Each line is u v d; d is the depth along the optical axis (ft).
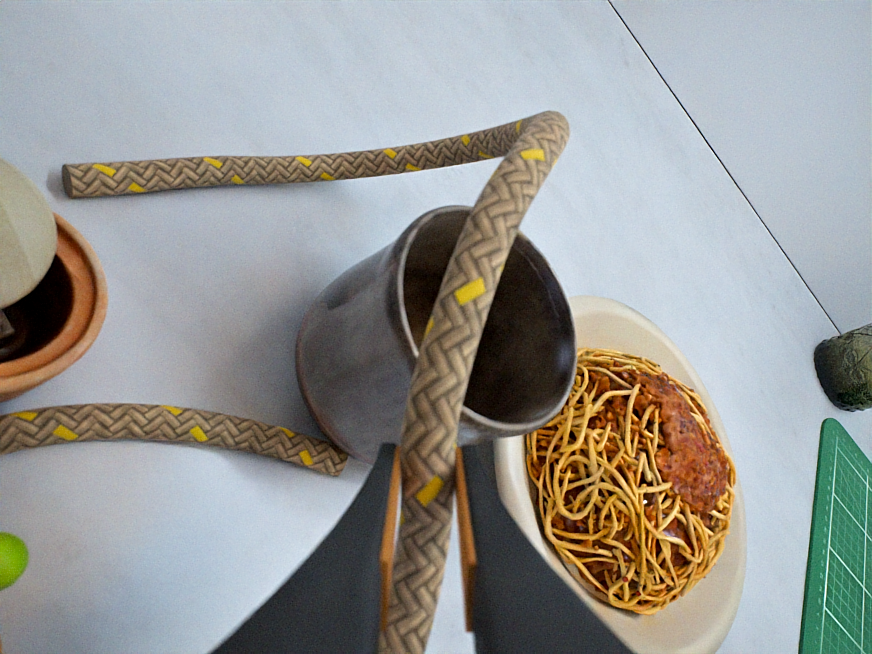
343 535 0.334
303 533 0.783
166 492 0.706
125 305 0.746
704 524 1.041
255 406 0.800
